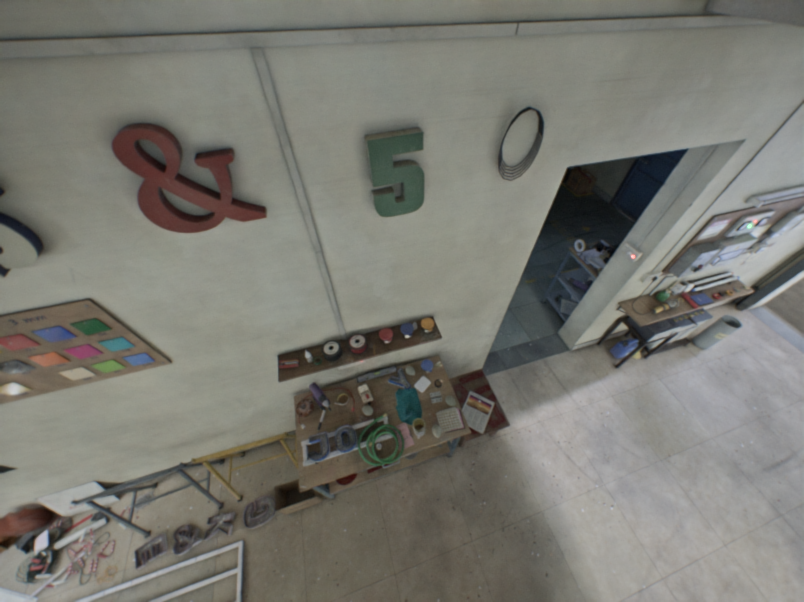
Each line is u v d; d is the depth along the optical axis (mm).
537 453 2597
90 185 851
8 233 837
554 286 3869
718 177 1738
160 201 894
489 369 3101
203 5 668
